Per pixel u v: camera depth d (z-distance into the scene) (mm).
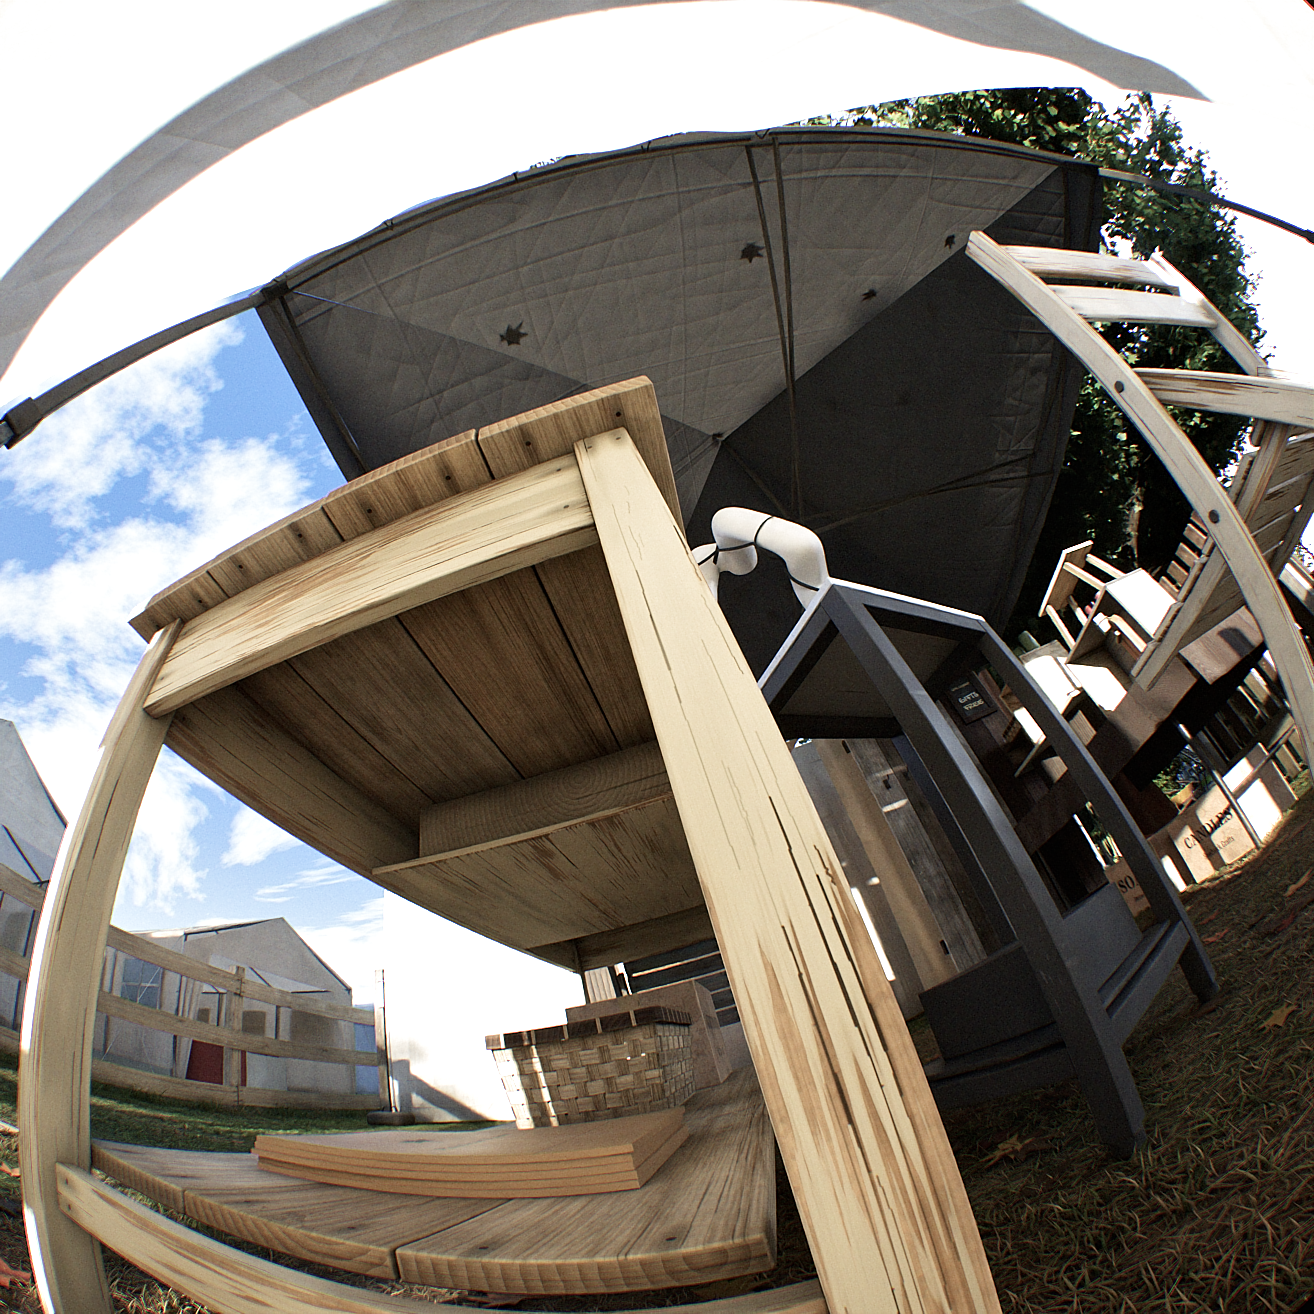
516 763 768
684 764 206
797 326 1902
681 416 2428
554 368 1851
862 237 1473
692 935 1426
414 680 601
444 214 1056
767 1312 73
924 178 1229
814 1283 84
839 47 298
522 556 366
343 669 562
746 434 2702
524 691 658
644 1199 186
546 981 3068
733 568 1169
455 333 1529
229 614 425
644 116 652
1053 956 332
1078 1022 286
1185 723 1478
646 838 756
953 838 831
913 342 1961
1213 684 1297
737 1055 2537
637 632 262
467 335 1555
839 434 2460
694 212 1305
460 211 1130
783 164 1177
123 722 340
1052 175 1143
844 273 1639
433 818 747
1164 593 1423
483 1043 2817
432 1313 79
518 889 810
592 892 886
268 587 436
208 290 613
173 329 640
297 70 142
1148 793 1777
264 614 401
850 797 2863
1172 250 2653
